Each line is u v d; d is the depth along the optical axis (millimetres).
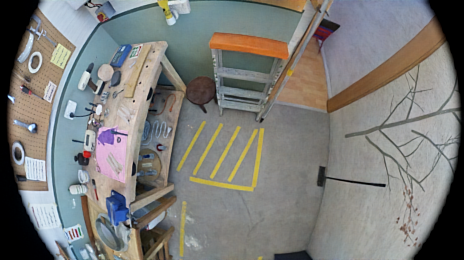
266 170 1451
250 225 1296
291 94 1659
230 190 1399
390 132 611
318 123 1575
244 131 1550
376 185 616
